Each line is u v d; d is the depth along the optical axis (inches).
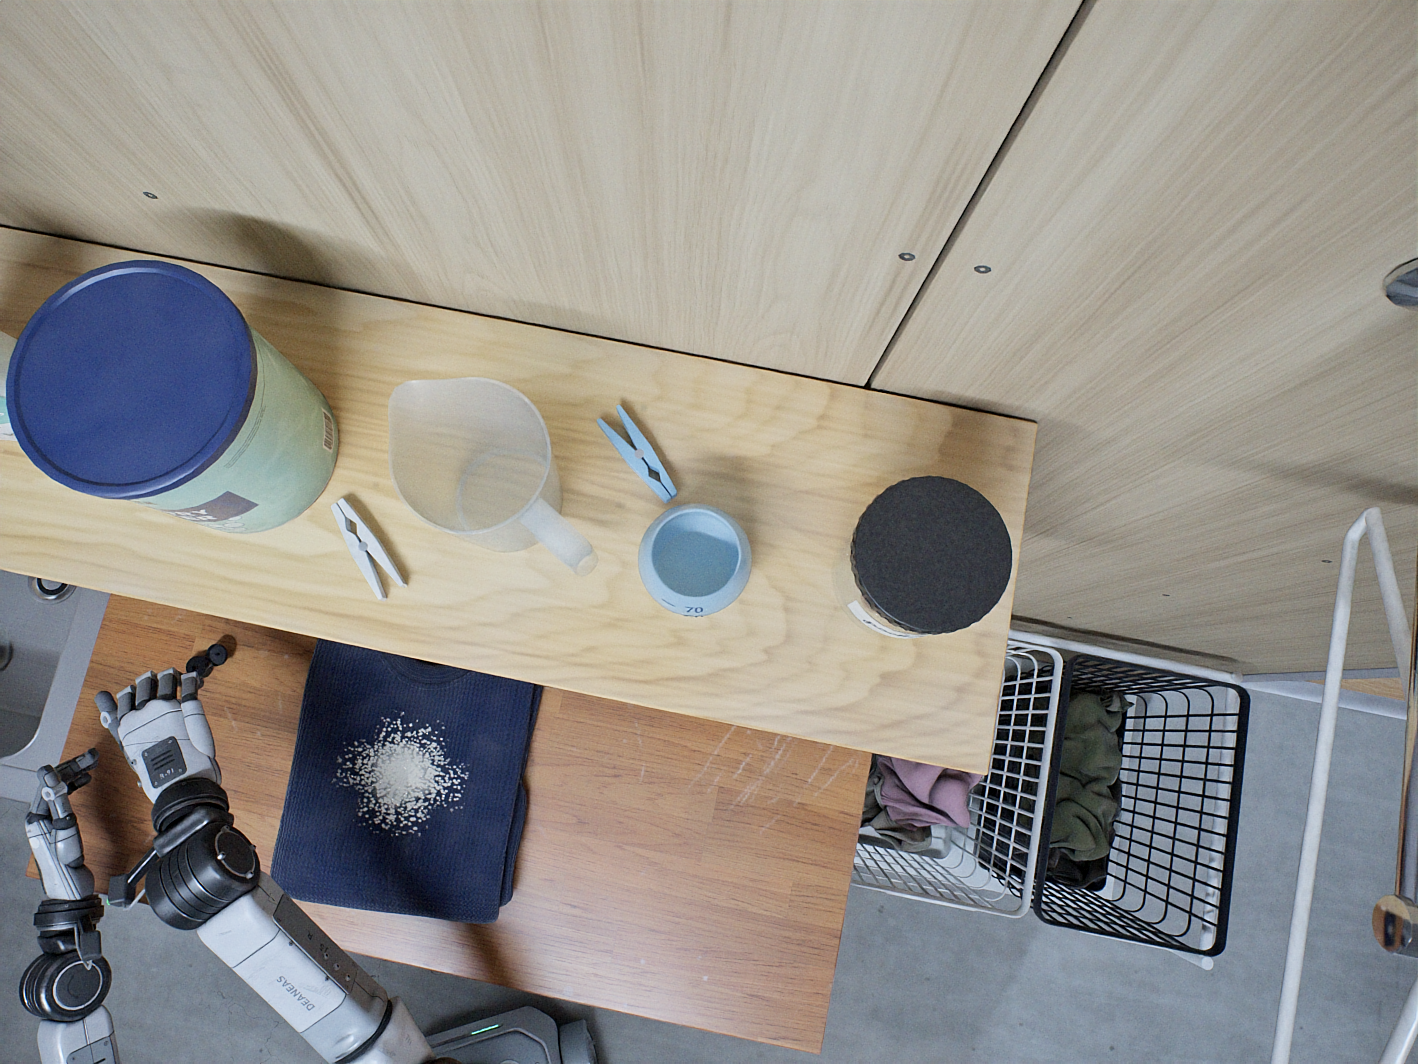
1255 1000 75.97
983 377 23.44
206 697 45.58
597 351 25.72
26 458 25.18
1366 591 36.09
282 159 19.54
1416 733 13.73
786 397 25.47
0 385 22.07
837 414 25.38
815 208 17.34
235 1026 75.67
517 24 13.93
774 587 24.53
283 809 42.96
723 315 22.97
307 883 42.06
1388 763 79.42
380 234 22.29
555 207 19.30
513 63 14.88
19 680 57.64
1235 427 23.20
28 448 19.13
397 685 44.49
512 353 25.71
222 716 45.41
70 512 24.91
